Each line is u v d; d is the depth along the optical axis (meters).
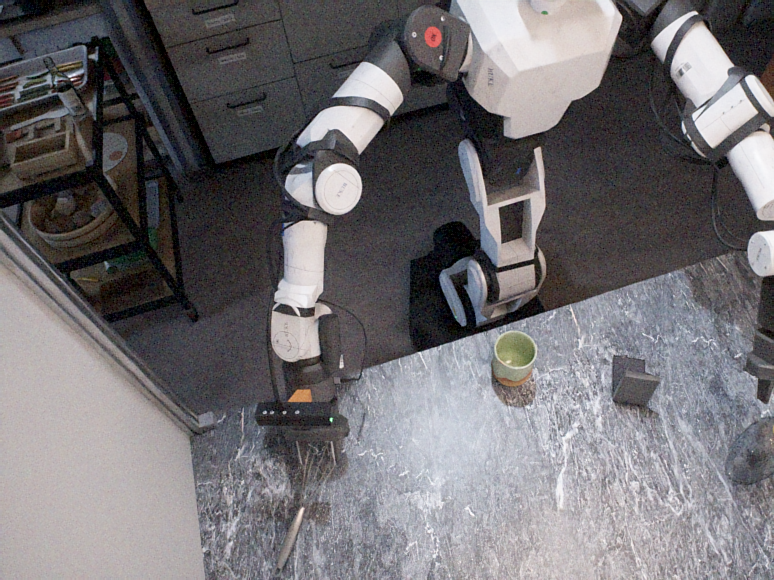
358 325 2.151
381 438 1.100
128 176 1.986
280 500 1.043
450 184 2.536
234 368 2.078
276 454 1.094
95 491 0.694
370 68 0.858
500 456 1.066
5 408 0.563
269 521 1.023
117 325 2.215
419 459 1.073
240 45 2.116
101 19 2.016
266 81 2.313
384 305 2.195
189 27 2.033
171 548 0.871
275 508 1.035
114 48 2.331
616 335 1.196
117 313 2.025
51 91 1.751
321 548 0.992
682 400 1.105
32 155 1.574
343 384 1.170
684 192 2.433
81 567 0.612
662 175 2.496
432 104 2.691
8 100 1.740
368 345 2.100
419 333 1.922
